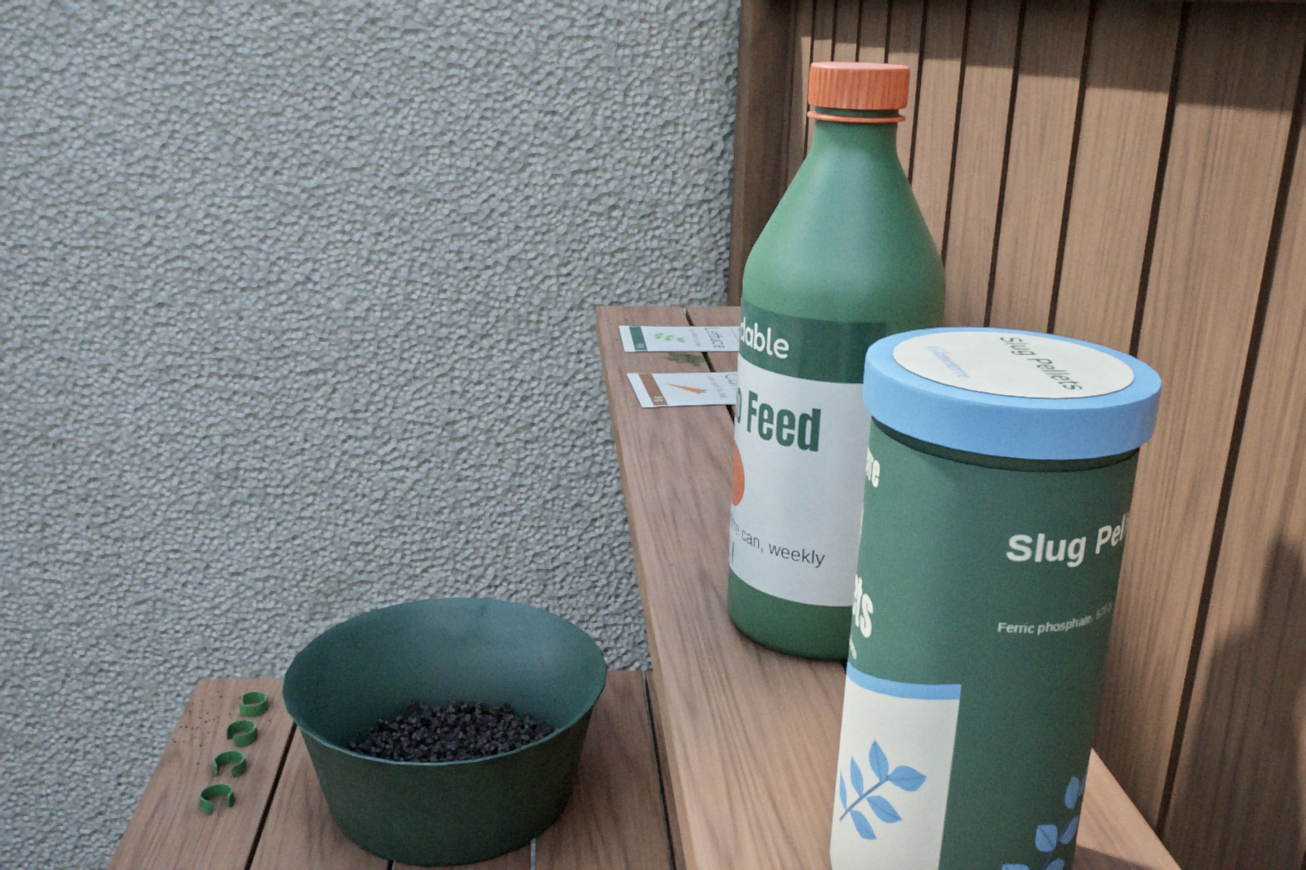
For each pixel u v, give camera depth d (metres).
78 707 1.752
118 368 1.595
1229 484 0.526
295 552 1.700
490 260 1.588
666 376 0.943
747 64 1.456
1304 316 0.472
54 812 1.805
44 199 1.517
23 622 1.701
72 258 1.544
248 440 1.641
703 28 1.514
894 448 0.346
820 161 0.500
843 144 0.494
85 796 1.801
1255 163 0.501
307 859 0.996
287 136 1.516
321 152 1.526
